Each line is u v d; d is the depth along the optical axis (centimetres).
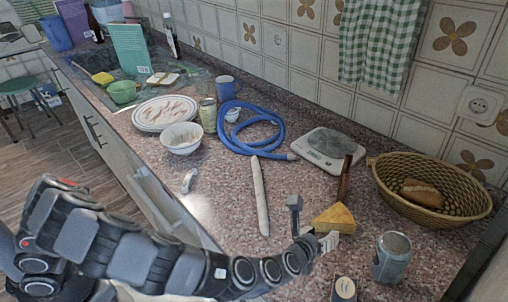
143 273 32.1
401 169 86.2
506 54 63.3
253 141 104.1
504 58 63.9
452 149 81.0
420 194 76.4
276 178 89.4
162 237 33.9
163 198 113.8
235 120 112.9
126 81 134.0
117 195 212.0
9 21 277.0
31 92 276.5
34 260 49.0
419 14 69.0
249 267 40.2
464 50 68.8
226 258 39.0
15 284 61.0
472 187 75.6
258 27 118.2
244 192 85.6
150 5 183.4
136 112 117.0
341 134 100.2
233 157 97.9
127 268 31.8
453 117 77.1
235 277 38.0
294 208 54.3
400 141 92.2
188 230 104.7
